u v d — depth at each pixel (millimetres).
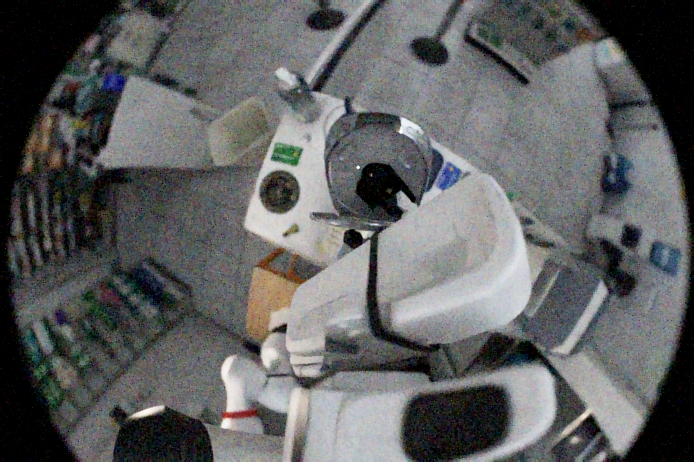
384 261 117
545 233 363
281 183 509
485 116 1123
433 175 479
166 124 650
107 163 398
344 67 616
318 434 54
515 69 849
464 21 780
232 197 1425
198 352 1429
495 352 1056
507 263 53
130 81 282
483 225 73
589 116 829
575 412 377
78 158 665
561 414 457
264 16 849
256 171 1359
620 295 367
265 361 554
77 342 443
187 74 1019
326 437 52
